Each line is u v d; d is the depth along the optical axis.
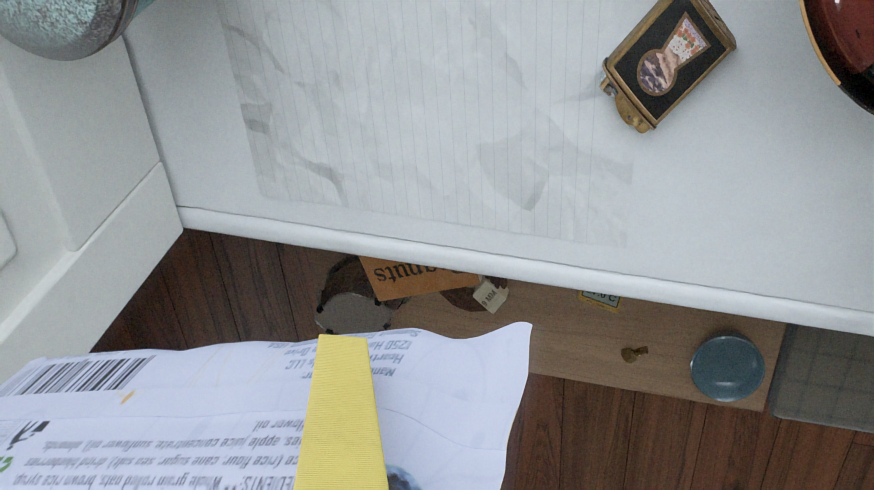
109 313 0.397
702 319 0.973
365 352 0.126
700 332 0.985
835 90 0.339
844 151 0.355
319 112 0.398
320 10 0.364
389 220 0.432
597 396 1.844
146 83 0.410
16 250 0.335
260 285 1.851
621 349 1.029
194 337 2.015
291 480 0.119
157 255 0.434
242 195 0.442
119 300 0.404
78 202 0.367
